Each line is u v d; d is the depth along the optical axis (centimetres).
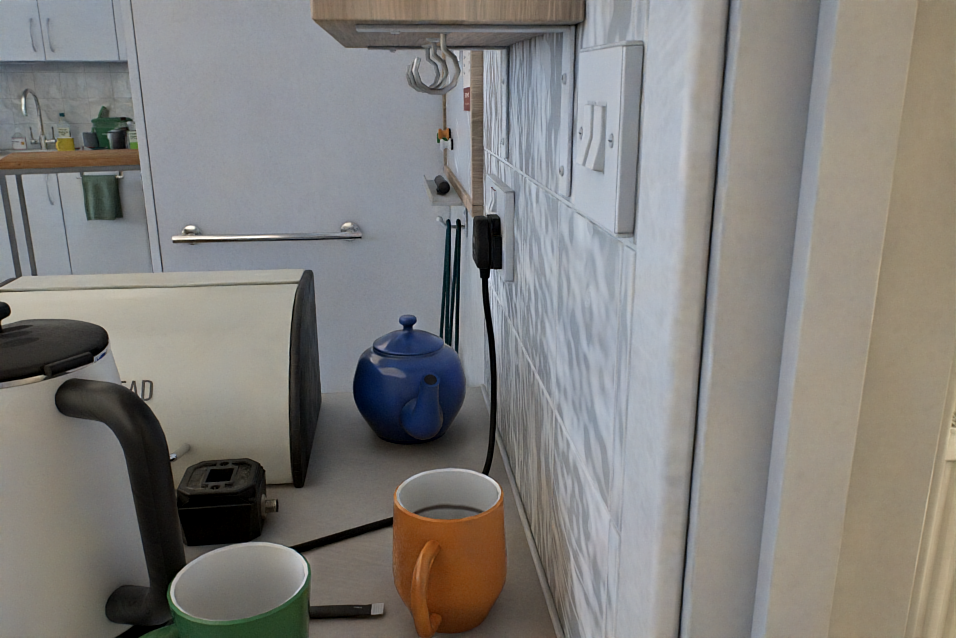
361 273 165.8
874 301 29.3
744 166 28.6
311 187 159.8
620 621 39.3
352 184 160.5
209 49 150.6
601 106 37.7
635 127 35.5
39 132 493.9
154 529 46.9
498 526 56.0
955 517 109.3
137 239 462.2
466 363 139.0
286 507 74.5
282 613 45.0
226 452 76.7
